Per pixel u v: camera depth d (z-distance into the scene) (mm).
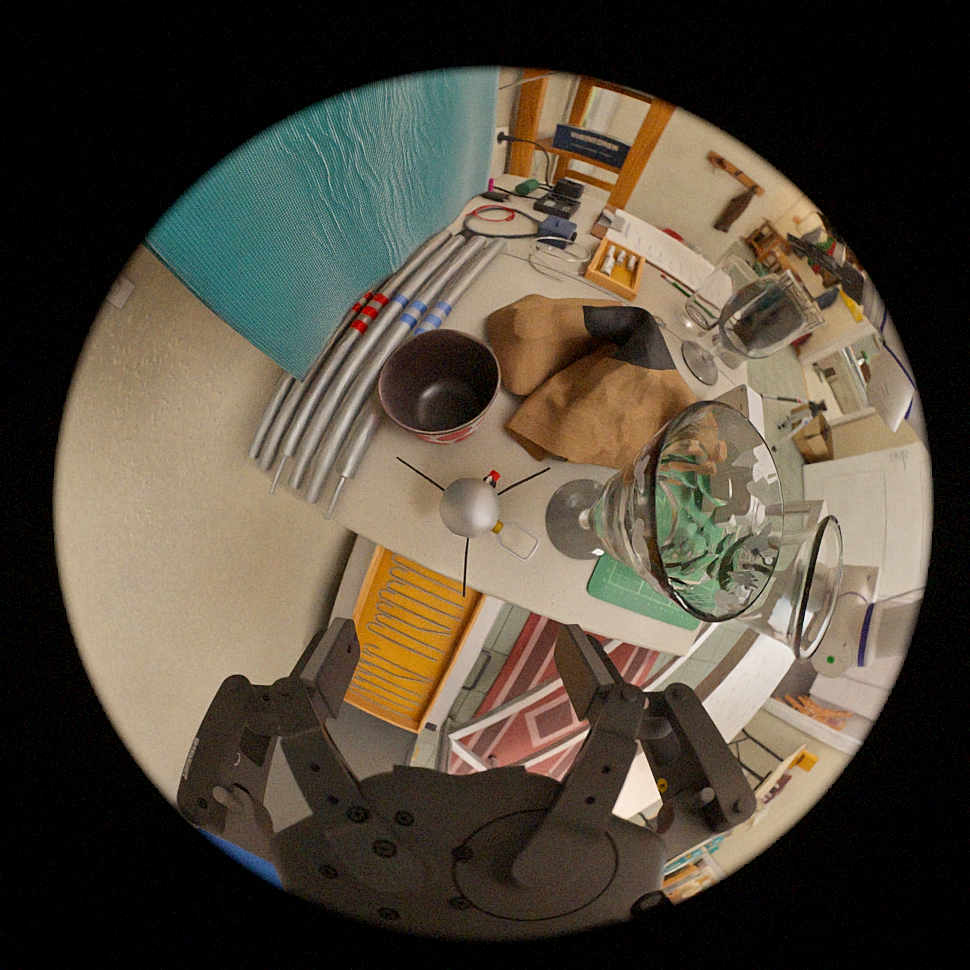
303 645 570
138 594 89
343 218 65
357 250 91
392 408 187
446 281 243
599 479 252
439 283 238
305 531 458
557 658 103
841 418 740
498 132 135
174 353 87
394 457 242
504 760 881
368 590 549
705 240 804
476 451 246
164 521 134
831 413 1242
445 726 808
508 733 893
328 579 636
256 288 53
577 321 186
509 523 222
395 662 546
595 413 197
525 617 931
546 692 779
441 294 254
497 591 240
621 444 214
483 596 534
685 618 248
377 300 231
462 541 241
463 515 175
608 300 262
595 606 245
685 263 286
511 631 926
